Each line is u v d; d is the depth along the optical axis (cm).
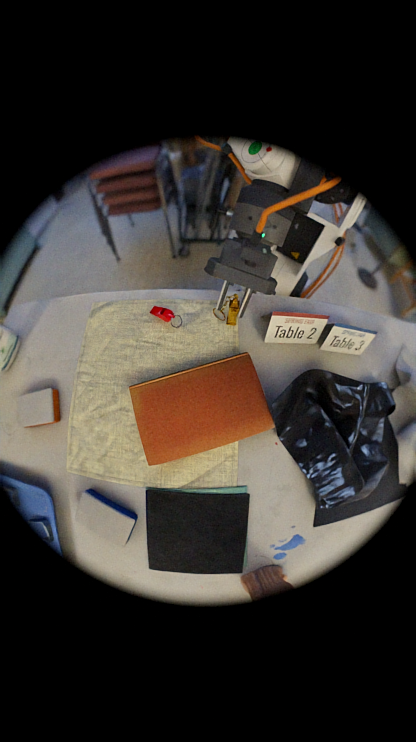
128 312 38.5
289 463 31.2
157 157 67.5
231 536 27.1
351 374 35.7
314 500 29.1
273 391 34.6
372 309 127.2
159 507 28.4
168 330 37.4
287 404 31.1
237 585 24.2
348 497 24.1
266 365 35.9
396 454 30.4
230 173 74.2
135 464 30.8
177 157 113.8
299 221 33.1
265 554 26.3
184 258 134.1
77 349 36.4
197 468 30.9
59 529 26.1
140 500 29.2
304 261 41.2
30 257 139.0
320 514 28.0
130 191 81.5
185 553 26.0
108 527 25.0
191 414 30.7
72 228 151.7
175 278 128.7
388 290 135.1
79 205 166.6
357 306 127.0
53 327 37.9
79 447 31.2
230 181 76.1
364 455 29.5
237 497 29.1
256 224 20.8
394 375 35.7
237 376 32.5
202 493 29.6
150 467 30.8
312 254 34.7
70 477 29.6
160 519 27.8
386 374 35.8
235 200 89.6
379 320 39.7
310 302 40.0
